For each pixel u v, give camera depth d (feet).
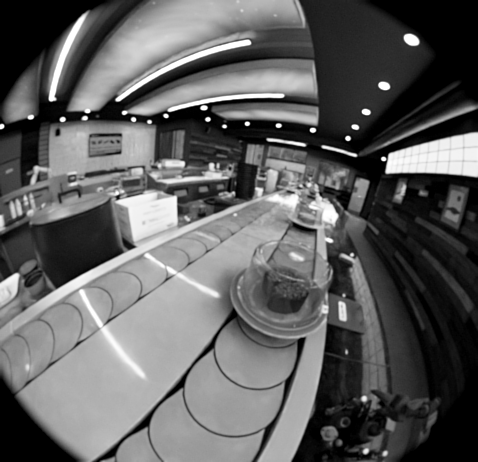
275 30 2.071
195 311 0.654
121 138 13.798
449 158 2.189
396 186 8.060
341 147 14.824
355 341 1.487
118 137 13.373
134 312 0.570
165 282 0.781
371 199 20.671
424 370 1.649
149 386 0.320
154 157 19.836
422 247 4.641
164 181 6.980
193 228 1.445
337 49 2.159
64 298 0.483
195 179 8.532
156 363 0.404
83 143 9.920
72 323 0.399
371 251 10.146
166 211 2.410
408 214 6.376
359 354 1.302
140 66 3.205
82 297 0.541
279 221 1.951
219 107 10.304
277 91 6.097
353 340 1.506
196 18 1.235
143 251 0.996
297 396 0.348
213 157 21.419
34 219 0.613
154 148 19.226
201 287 0.797
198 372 0.421
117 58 2.074
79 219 0.871
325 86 5.187
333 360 1.291
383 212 10.144
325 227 5.641
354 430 0.454
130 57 2.350
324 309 0.628
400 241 6.937
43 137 4.844
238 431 0.244
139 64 3.034
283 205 2.860
